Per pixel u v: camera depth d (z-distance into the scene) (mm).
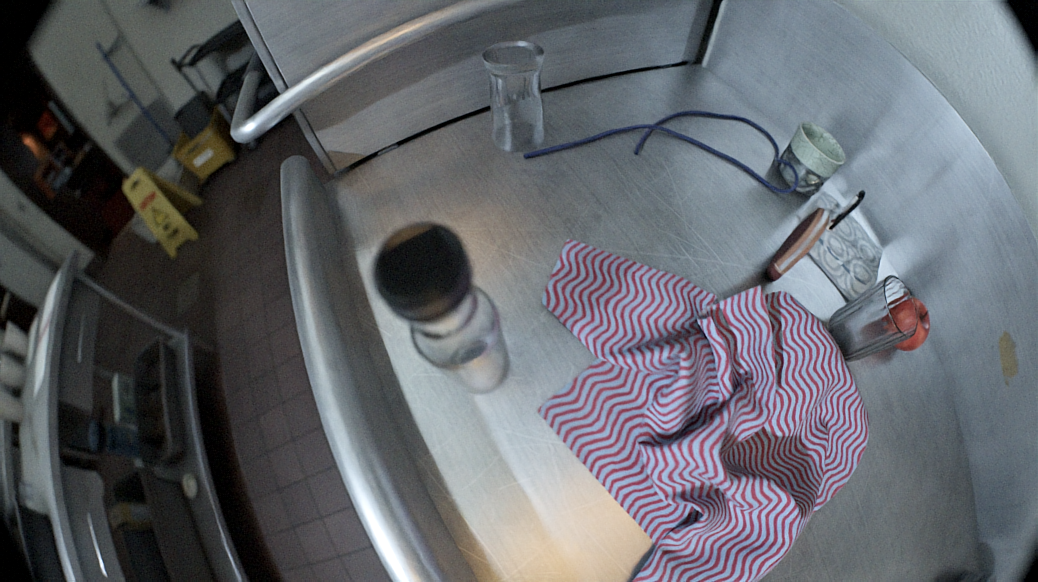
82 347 403
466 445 268
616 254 333
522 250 336
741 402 225
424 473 259
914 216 259
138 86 925
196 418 865
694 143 399
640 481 251
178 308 1290
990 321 159
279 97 238
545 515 245
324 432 1076
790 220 351
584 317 297
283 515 939
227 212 1531
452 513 246
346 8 219
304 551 889
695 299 309
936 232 229
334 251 323
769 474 232
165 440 797
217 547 666
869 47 200
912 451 223
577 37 375
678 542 217
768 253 332
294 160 309
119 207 1817
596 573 223
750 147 402
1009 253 111
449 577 180
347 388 220
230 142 1624
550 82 431
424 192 370
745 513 213
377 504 184
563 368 292
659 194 363
